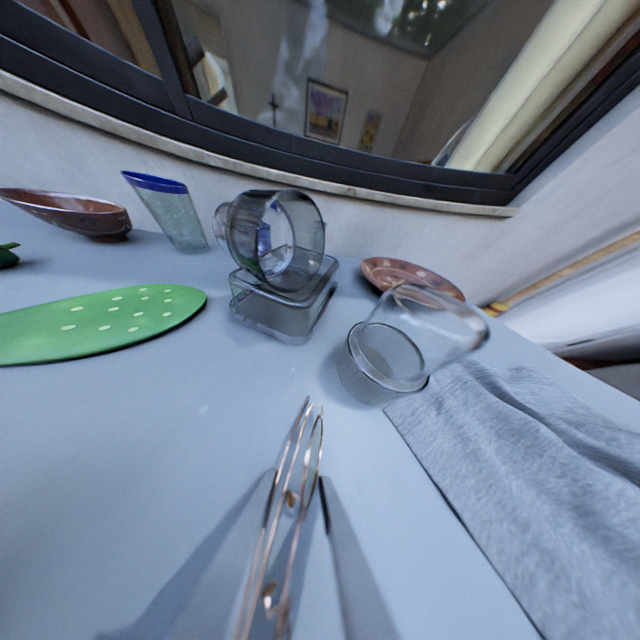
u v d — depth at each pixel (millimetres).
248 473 108
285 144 335
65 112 285
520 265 595
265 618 83
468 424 147
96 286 215
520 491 126
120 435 116
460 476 123
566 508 121
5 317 162
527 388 189
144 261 274
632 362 1425
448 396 169
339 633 84
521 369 210
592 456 144
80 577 86
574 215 481
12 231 273
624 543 114
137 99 320
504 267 594
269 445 119
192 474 106
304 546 94
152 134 294
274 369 163
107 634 80
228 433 121
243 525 68
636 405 208
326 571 91
